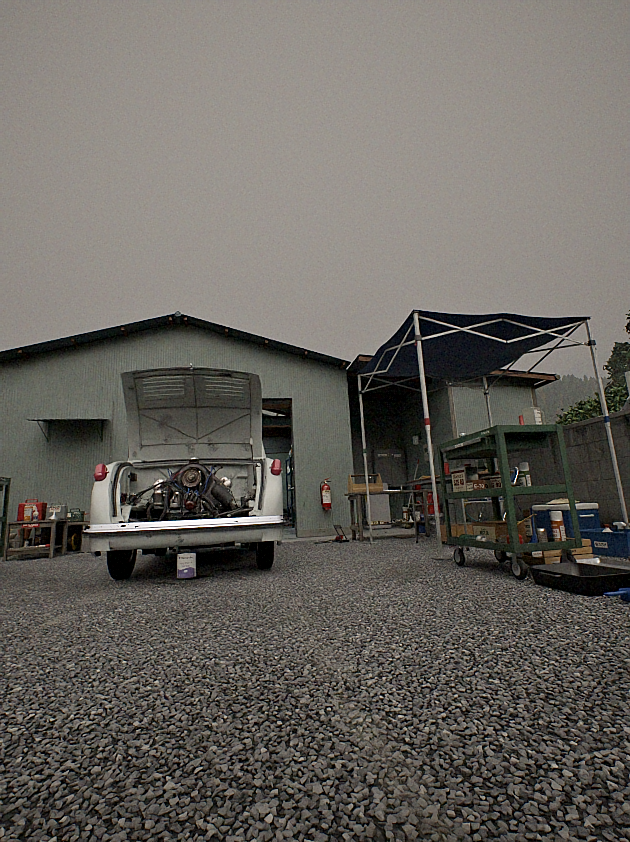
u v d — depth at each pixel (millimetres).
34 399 6561
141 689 1128
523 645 1311
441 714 910
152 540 2715
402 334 4279
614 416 4091
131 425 3429
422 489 5752
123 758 812
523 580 2352
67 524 5688
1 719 997
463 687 1037
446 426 7341
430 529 6121
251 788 706
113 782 739
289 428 13289
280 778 728
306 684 1101
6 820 655
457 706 953
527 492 2410
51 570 3964
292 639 1498
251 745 826
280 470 3118
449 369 5406
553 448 4888
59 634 1702
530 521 2711
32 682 1214
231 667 1254
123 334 7034
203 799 678
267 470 3139
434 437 7770
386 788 689
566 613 1645
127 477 3260
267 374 7310
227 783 713
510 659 1198
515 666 1149
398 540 5361
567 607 1733
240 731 892
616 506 4088
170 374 3213
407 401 8947
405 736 833
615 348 40975
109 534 2669
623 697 952
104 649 1488
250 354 7329
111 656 1410
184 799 682
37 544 5487
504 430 2467
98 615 2009
